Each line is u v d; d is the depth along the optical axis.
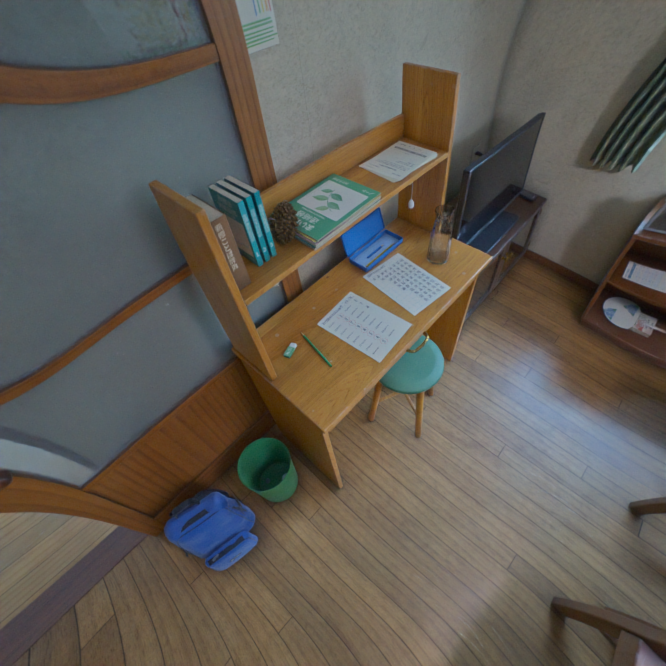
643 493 1.456
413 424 1.724
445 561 1.372
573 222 1.960
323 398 1.037
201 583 1.376
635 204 1.689
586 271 2.089
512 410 1.728
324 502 1.545
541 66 1.614
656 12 1.431
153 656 1.274
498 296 2.158
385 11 1.016
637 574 1.316
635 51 1.471
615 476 1.497
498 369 1.866
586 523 1.400
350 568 1.386
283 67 0.876
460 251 1.361
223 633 1.277
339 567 1.391
